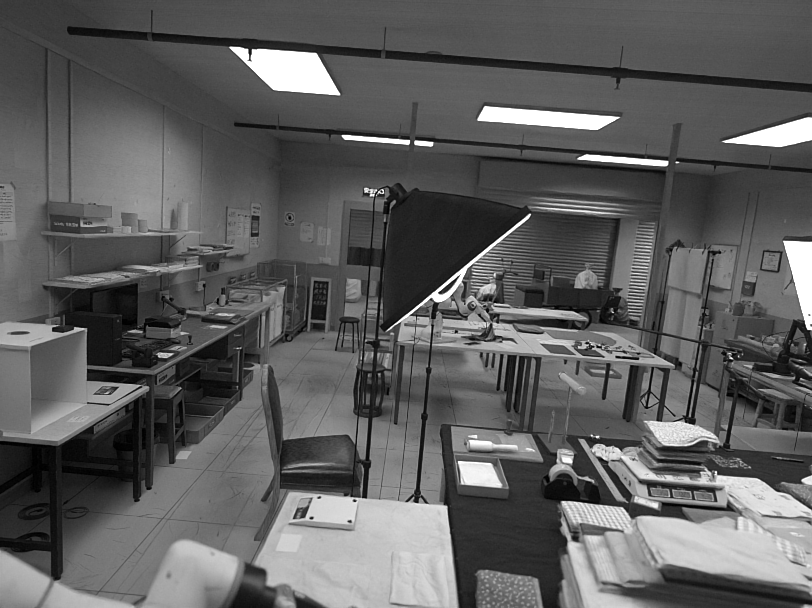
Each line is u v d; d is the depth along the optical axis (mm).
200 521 2974
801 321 4056
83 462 3532
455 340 4709
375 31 3168
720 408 4633
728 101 4009
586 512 1730
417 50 3446
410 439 4373
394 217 2121
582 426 5015
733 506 2038
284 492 3364
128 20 3322
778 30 2680
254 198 6963
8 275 2832
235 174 6174
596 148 6487
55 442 2288
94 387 2964
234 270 6422
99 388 2954
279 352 6823
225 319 4573
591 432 4876
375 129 6442
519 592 1377
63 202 3058
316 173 8127
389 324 2002
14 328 2546
